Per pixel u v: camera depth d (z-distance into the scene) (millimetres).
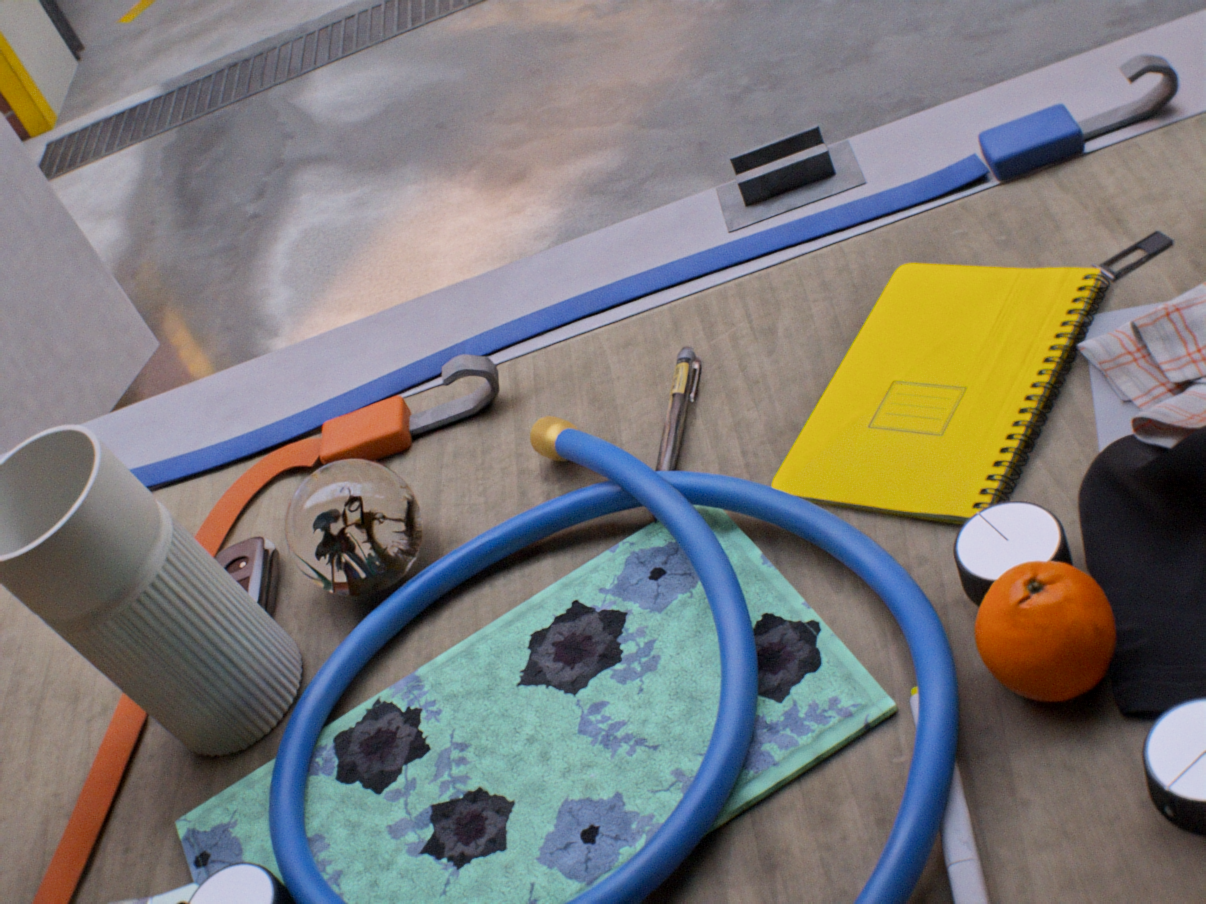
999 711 662
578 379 938
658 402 895
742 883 649
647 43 2486
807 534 754
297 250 2425
